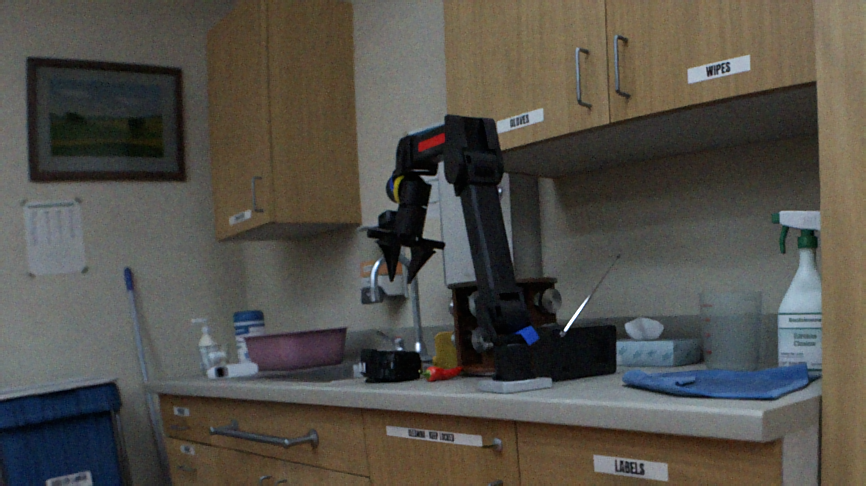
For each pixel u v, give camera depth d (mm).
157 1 2363
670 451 989
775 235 1458
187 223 2665
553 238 1816
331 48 2094
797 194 1409
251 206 2108
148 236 2546
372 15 2068
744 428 865
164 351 2673
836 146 874
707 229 1549
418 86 2003
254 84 1975
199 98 2599
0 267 2118
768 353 1510
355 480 1506
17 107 2048
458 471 1279
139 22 2329
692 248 1582
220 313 2842
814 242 1151
